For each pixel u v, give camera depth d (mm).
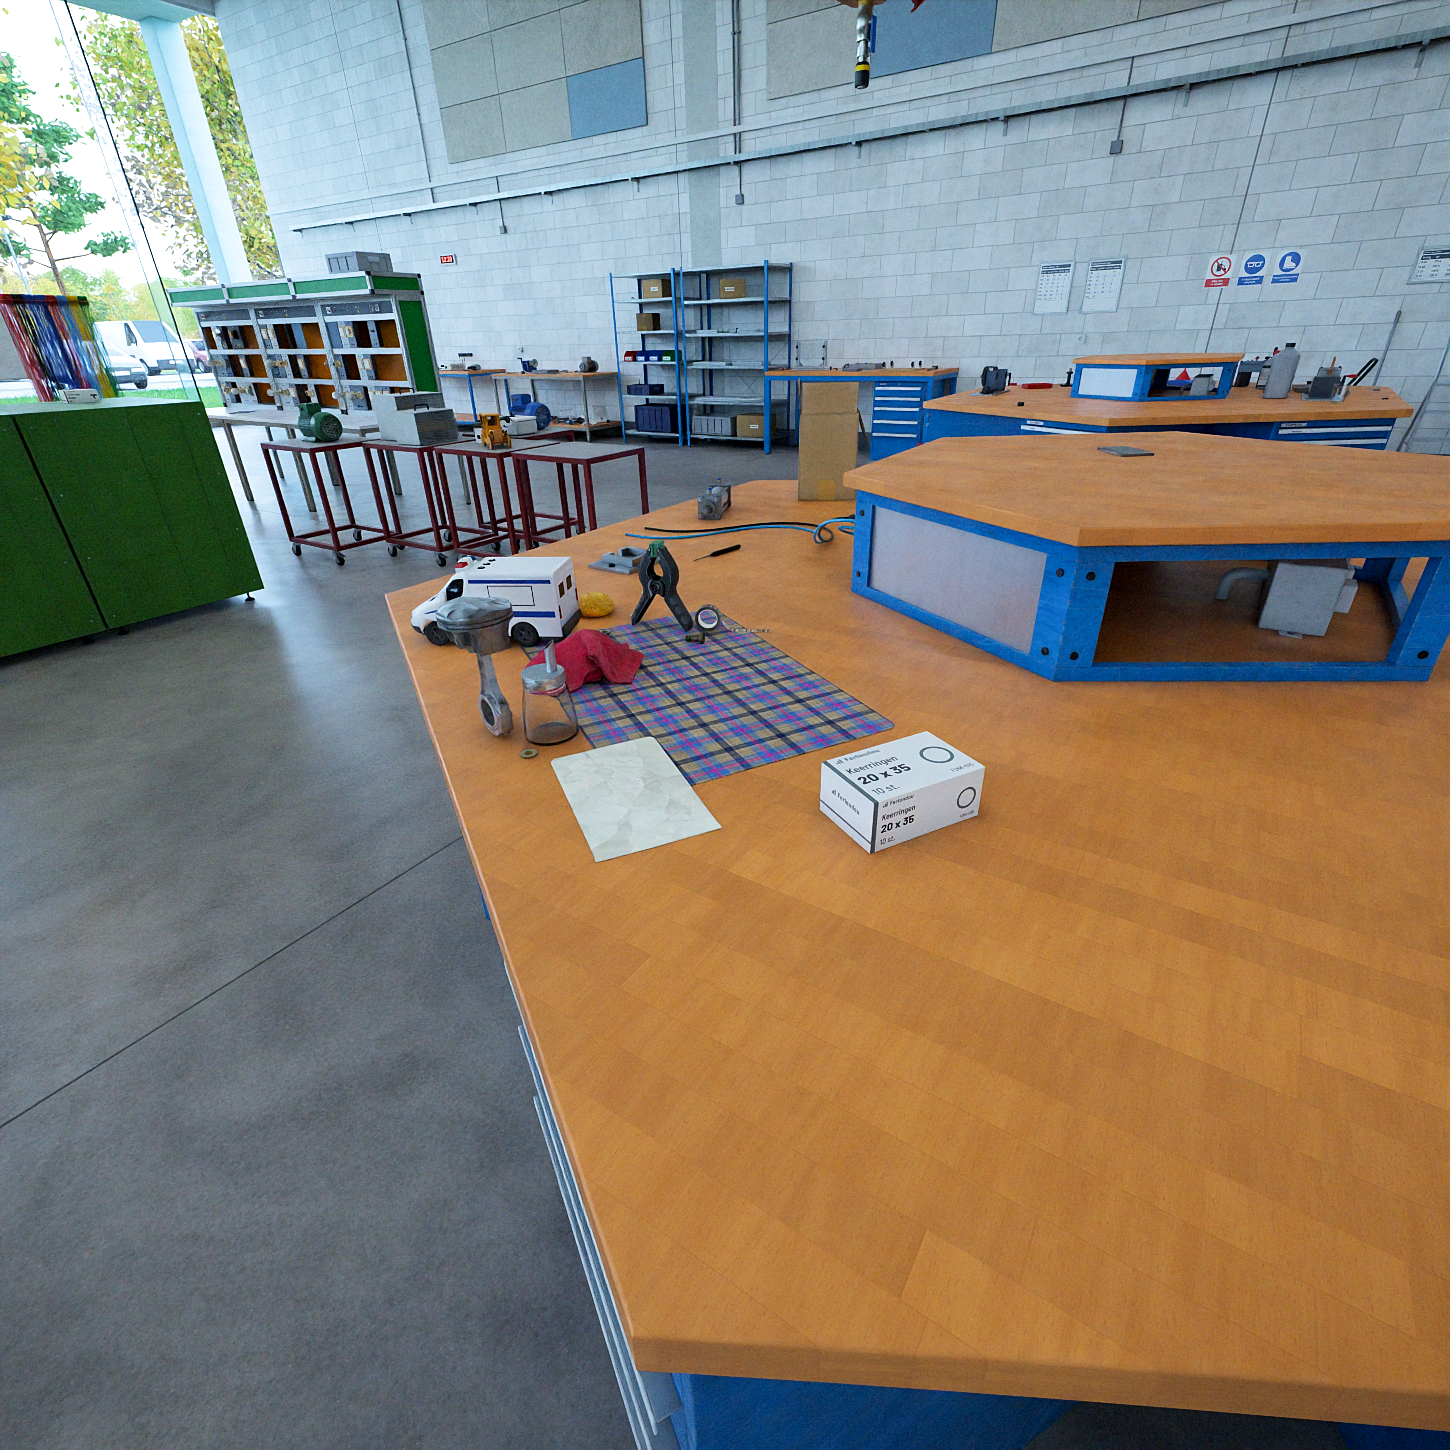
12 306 6632
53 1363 1143
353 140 11709
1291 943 625
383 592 4530
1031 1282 411
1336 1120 489
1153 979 594
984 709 1014
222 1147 1432
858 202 8179
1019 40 6909
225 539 4215
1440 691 1025
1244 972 599
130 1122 1484
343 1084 1542
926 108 7517
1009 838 760
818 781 864
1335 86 6022
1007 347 7951
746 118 8465
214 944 1912
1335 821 772
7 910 2053
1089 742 928
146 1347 1156
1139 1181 457
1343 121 6070
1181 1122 489
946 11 7112
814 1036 554
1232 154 6476
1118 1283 410
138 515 3861
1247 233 6616
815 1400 633
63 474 3586
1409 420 6535
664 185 9284
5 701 3261
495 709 954
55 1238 1299
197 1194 1355
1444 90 5745
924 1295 406
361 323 6534
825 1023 564
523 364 11033
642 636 1289
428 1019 1681
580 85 9332
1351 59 5926
